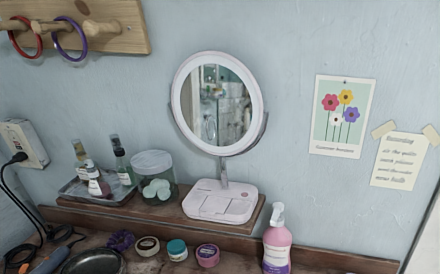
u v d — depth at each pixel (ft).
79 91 2.170
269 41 1.726
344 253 2.664
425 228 2.282
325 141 2.052
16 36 1.930
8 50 2.064
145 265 2.792
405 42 1.599
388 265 2.624
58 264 2.716
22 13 1.825
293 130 2.053
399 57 1.650
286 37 1.696
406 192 2.187
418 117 1.835
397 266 2.611
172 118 2.170
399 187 2.166
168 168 2.187
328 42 1.671
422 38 1.572
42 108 2.328
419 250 2.431
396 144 1.967
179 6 1.695
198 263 2.823
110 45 1.857
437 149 1.939
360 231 2.507
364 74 1.741
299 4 1.582
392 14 1.532
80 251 2.903
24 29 1.862
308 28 1.646
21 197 2.971
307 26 1.641
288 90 1.886
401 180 2.127
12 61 2.114
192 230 2.841
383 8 1.523
